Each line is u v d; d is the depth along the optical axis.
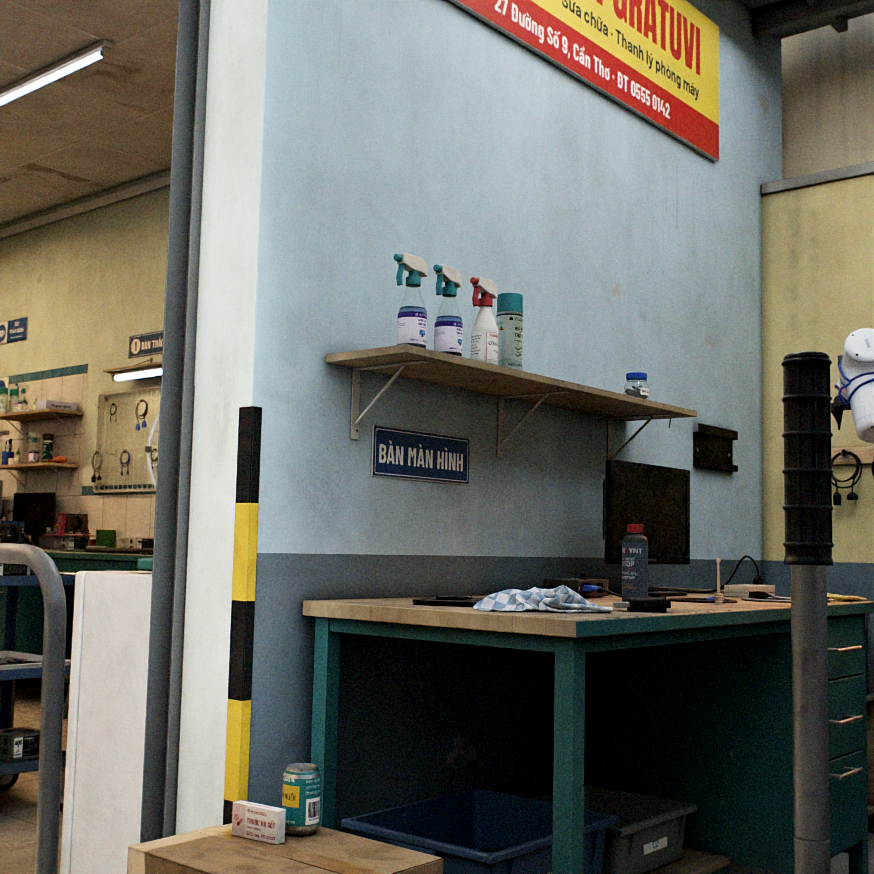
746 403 4.125
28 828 3.549
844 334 4.051
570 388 2.791
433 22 2.823
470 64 2.933
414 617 2.181
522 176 3.091
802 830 1.025
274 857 1.803
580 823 1.955
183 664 2.388
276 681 2.330
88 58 5.195
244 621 2.267
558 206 3.222
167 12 4.837
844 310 4.059
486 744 2.858
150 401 6.783
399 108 2.708
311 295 2.456
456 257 2.852
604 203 3.418
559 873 1.941
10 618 4.163
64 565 5.905
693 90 3.863
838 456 4.010
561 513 3.165
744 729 2.777
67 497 7.286
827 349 4.087
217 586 2.338
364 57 2.621
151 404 6.773
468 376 2.628
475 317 2.901
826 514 1.045
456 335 2.502
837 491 3.969
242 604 2.275
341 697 2.471
